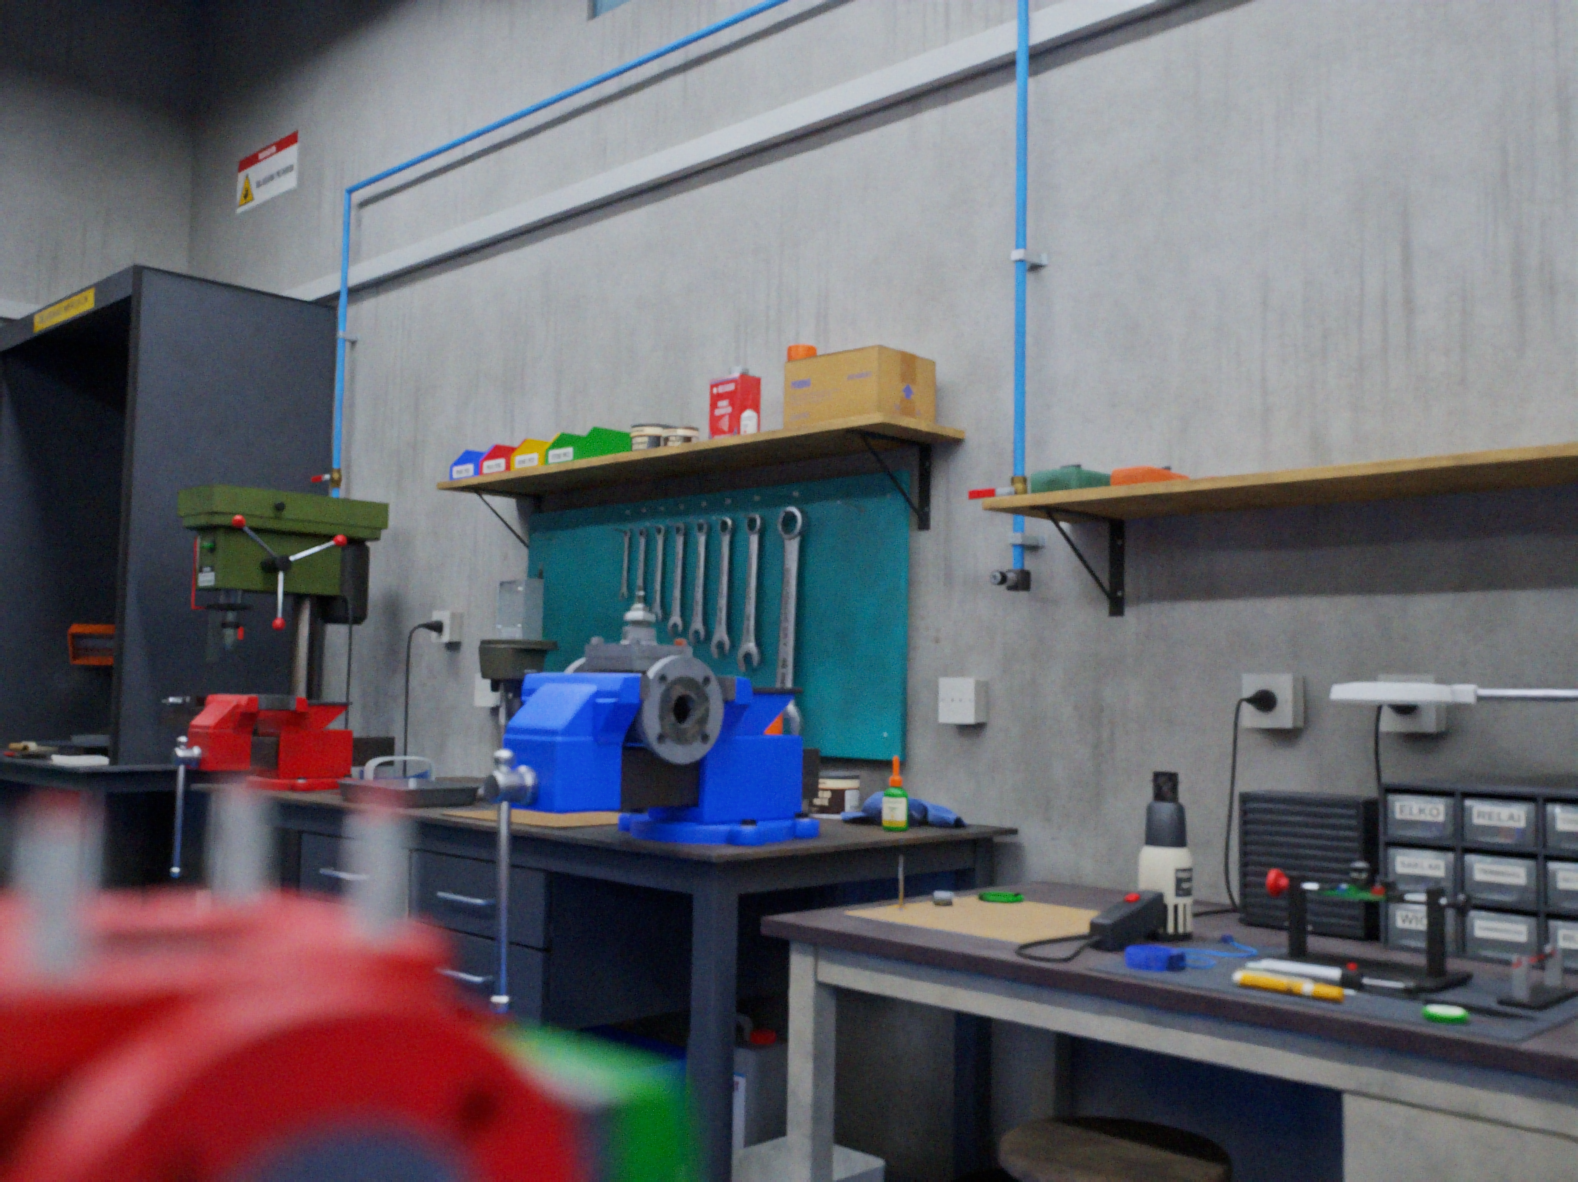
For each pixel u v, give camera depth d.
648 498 3.540
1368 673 2.292
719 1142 2.227
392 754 3.553
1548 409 2.132
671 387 3.506
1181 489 2.246
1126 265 2.645
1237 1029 1.684
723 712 2.352
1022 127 2.760
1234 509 2.446
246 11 5.283
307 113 4.903
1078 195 2.727
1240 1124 2.392
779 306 3.265
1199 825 2.476
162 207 5.446
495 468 3.609
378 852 0.317
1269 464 2.429
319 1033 0.263
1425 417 2.255
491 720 3.940
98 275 5.275
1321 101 2.405
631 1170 0.316
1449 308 2.240
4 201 5.062
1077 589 2.674
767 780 2.461
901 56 3.057
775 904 2.925
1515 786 1.983
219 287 4.391
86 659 5.075
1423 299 2.268
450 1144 0.281
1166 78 2.611
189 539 4.300
